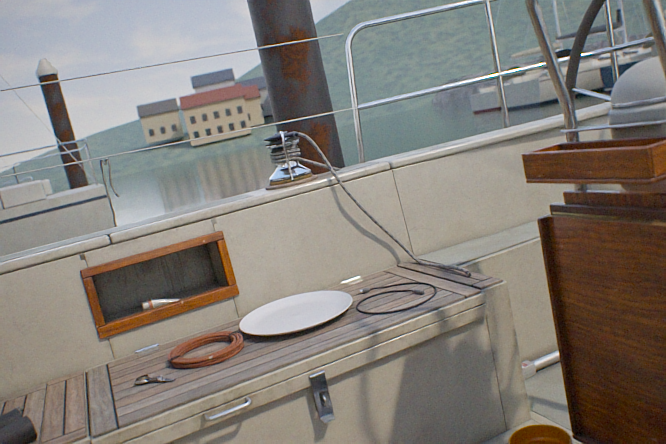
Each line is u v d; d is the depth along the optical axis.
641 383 1.229
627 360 1.247
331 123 3.337
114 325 1.762
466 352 1.641
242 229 1.917
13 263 1.681
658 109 1.153
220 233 1.881
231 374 1.435
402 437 1.581
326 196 2.023
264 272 1.939
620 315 1.233
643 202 1.161
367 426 1.538
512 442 1.444
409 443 1.591
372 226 2.081
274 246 1.953
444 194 2.171
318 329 1.610
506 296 1.680
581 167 1.154
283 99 3.260
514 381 1.712
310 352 1.460
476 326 1.648
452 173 2.180
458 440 1.651
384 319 1.573
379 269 2.086
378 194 2.093
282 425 1.448
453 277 1.796
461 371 1.639
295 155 2.047
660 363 1.172
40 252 1.728
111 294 1.965
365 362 1.503
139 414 1.325
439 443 1.628
